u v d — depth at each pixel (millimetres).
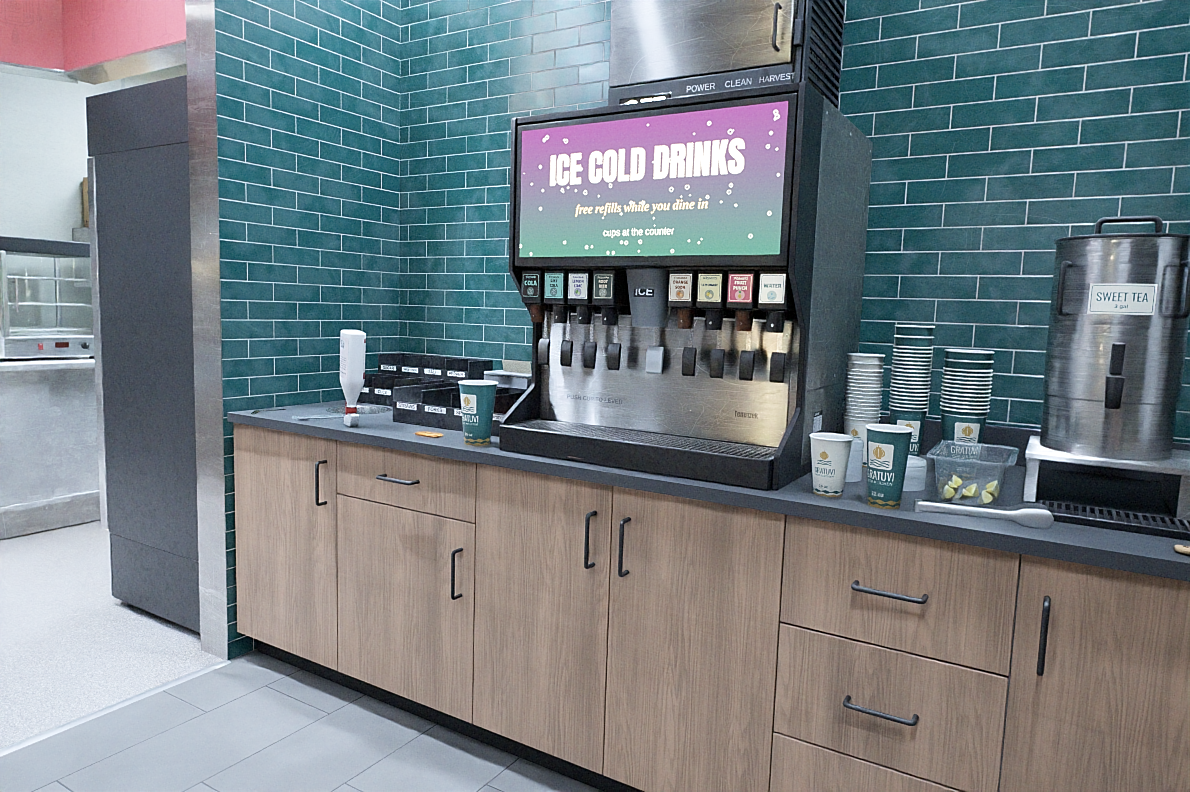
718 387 1901
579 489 1875
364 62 2946
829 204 1828
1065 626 1361
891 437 1512
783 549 1623
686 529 1733
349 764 2086
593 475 1827
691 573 1735
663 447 1781
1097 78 1911
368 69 2965
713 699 1730
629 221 1834
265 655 2709
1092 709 1349
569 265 1933
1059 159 1965
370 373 3102
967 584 1439
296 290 2771
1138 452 1542
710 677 1730
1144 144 1872
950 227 2107
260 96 2587
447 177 3017
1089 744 1356
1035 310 2018
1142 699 1310
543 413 2182
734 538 1674
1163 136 1852
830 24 2110
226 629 2644
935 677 1481
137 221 2799
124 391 2933
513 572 2002
